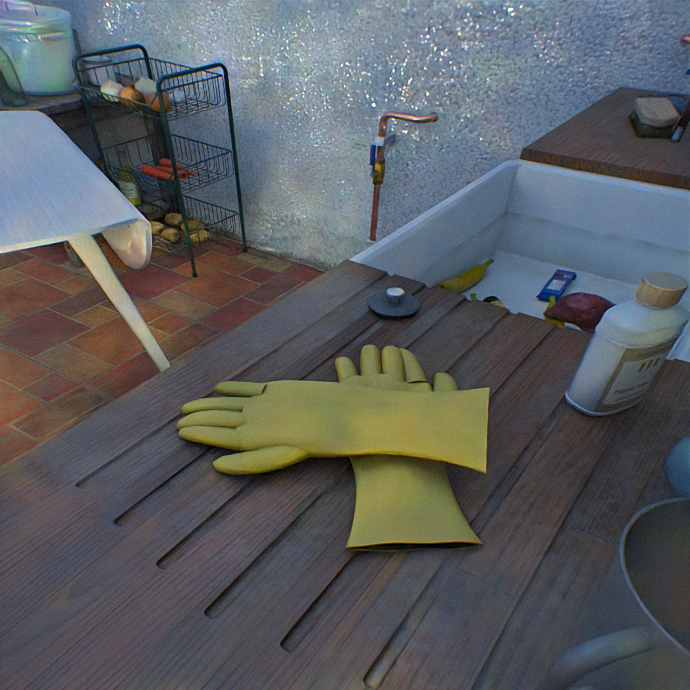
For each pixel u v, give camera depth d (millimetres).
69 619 434
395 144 1969
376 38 1804
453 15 1662
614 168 1153
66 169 1515
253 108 2184
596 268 1262
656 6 1439
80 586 452
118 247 1664
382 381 605
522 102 1695
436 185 1978
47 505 507
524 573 468
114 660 413
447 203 1062
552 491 530
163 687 401
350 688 402
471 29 1658
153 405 603
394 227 2167
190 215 2727
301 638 429
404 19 1733
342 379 617
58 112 2095
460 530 479
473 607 445
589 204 1194
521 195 1253
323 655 417
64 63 2110
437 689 403
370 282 802
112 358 1994
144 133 2561
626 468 554
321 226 2349
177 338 2090
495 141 1794
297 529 497
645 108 1274
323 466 545
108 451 554
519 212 1276
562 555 481
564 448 571
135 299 2277
